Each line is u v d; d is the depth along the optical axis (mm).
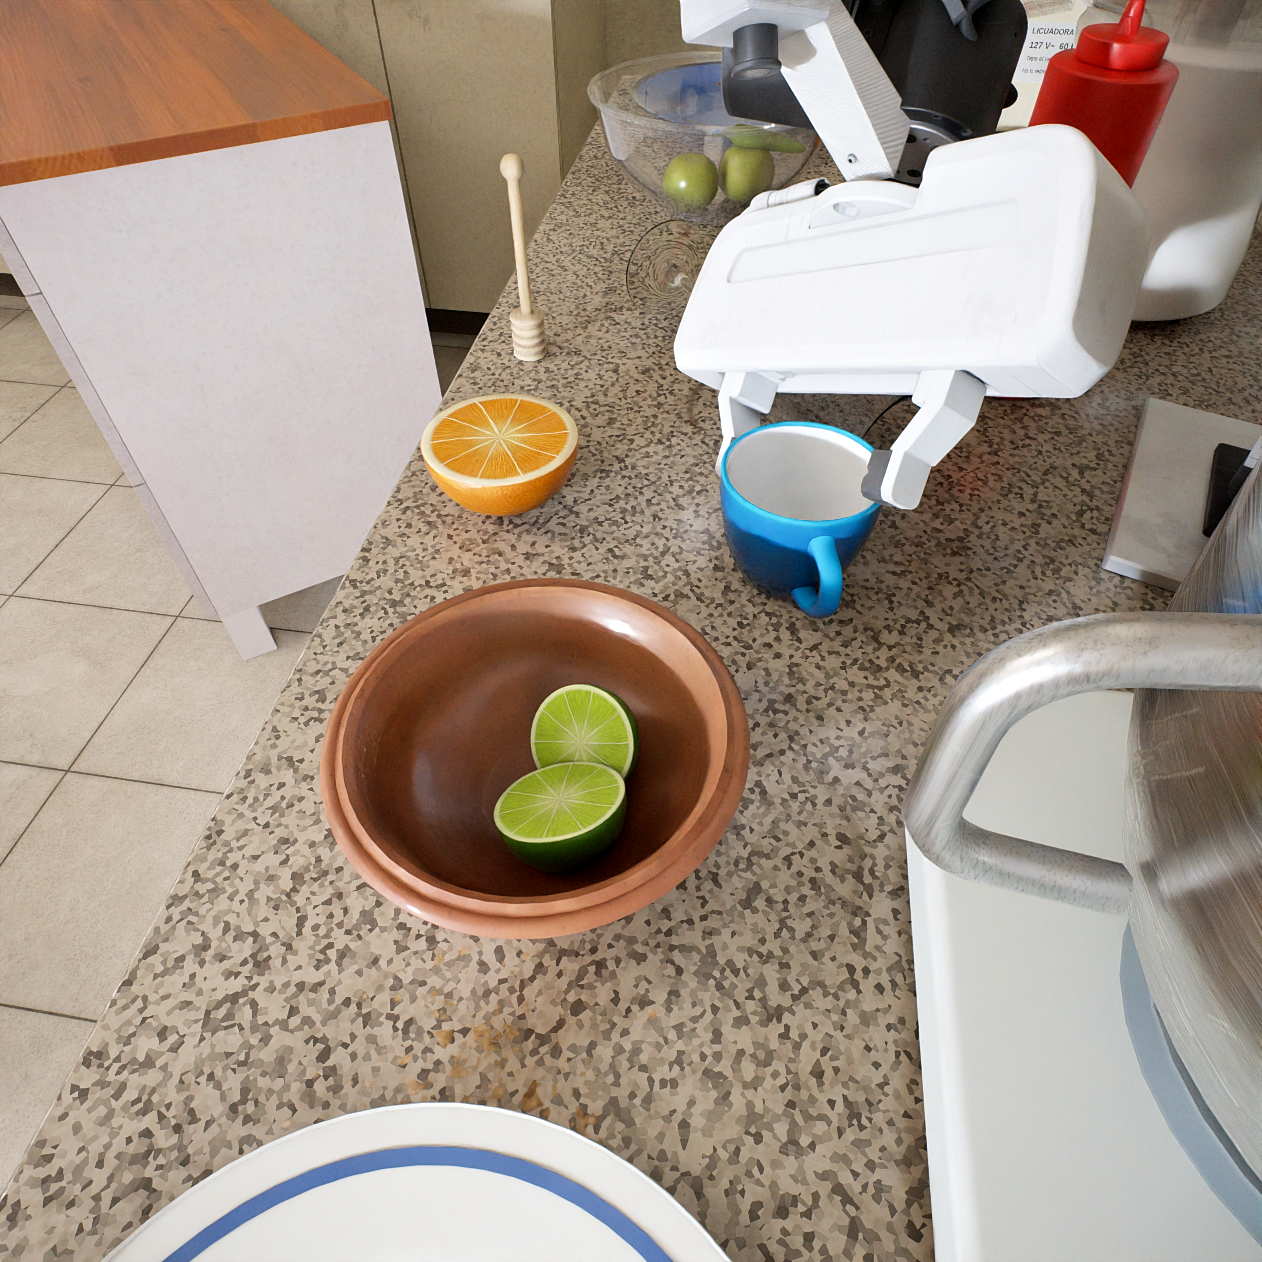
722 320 376
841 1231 215
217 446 1221
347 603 364
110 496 1819
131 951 1157
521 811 261
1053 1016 218
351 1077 239
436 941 265
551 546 389
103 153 918
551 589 298
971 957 229
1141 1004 213
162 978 257
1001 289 266
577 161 718
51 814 1299
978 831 164
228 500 1286
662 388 480
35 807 1307
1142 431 438
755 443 355
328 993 254
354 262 1152
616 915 220
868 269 313
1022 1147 198
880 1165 225
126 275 1022
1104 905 164
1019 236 265
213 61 1133
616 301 550
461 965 260
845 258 327
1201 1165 194
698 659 277
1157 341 519
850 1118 232
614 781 268
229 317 1114
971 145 274
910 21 306
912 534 396
